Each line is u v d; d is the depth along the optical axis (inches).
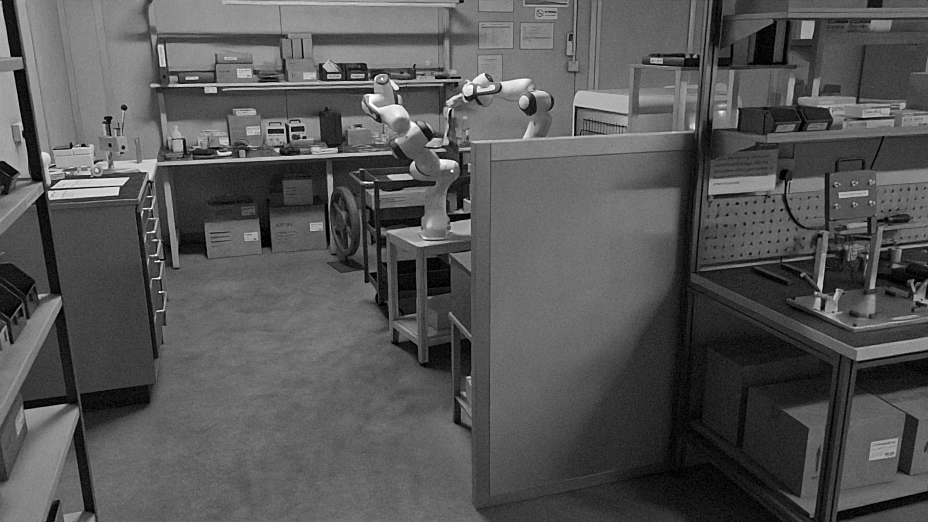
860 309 90.51
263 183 254.10
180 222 248.92
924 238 120.31
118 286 133.42
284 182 236.96
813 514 92.19
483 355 102.69
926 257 113.84
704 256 107.84
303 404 140.15
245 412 137.29
